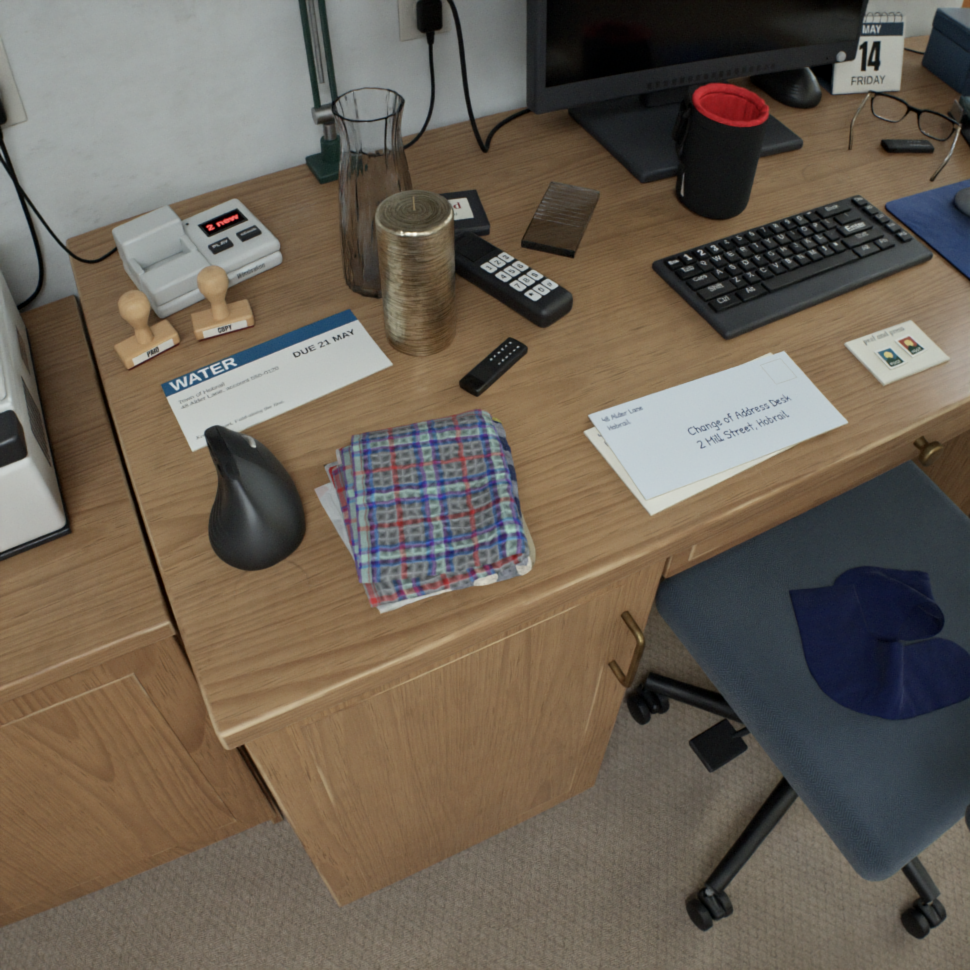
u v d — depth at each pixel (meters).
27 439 0.771
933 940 1.196
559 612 0.793
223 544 0.713
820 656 1.018
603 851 1.301
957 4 1.405
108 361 0.874
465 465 0.745
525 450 0.802
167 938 1.211
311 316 0.910
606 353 0.877
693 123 0.940
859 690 0.989
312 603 0.706
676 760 1.389
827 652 1.020
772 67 1.066
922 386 0.856
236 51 0.959
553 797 1.227
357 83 1.063
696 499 0.769
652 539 0.744
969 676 0.997
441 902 1.256
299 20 0.966
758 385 0.847
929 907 1.179
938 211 1.043
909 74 1.291
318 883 1.270
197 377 0.856
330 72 0.987
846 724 0.968
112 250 0.980
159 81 0.942
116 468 0.893
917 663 1.009
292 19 0.961
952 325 0.915
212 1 0.902
